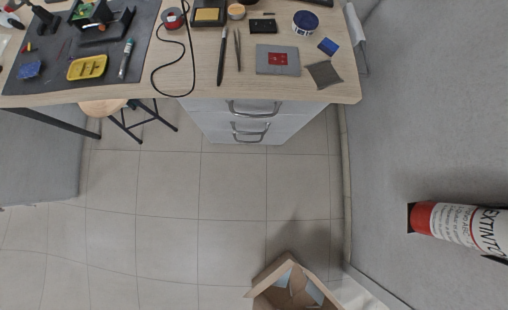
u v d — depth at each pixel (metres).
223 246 0.977
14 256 0.885
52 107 0.778
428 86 0.488
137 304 0.884
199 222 0.996
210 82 0.339
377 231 0.730
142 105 0.755
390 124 0.691
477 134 0.342
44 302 0.843
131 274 0.920
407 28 0.539
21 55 0.343
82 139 1.042
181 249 0.965
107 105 0.605
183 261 0.952
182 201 1.014
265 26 0.358
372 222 0.773
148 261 0.942
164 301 0.900
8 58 0.343
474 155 0.348
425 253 0.462
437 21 0.419
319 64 0.354
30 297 0.846
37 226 0.929
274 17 0.373
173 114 1.104
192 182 1.035
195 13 0.357
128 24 0.360
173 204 1.009
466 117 0.367
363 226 0.838
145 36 0.353
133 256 0.943
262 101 0.456
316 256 0.978
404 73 0.593
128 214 0.987
